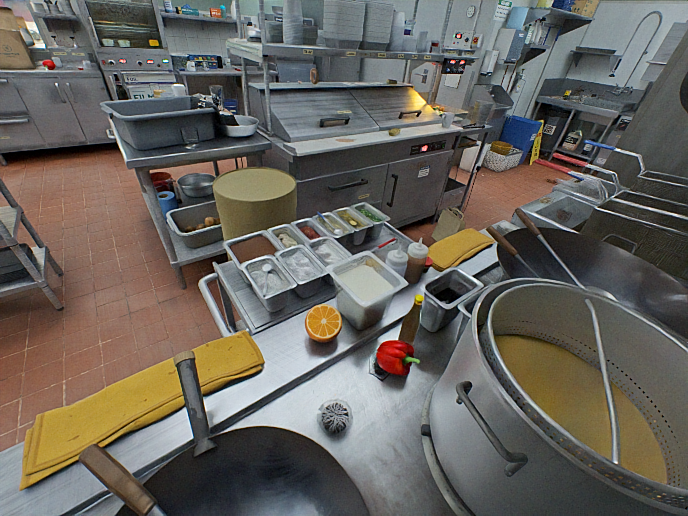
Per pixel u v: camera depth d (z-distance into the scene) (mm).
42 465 531
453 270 899
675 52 1594
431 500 569
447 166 2563
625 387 564
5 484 518
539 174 4411
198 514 484
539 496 400
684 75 1594
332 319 780
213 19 3903
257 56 1622
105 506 524
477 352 449
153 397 642
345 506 473
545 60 4383
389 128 2141
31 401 1384
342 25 1767
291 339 802
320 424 645
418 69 4196
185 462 489
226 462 516
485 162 4425
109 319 1779
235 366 712
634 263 1047
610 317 561
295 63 4532
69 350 1601
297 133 1766
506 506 454
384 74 4709
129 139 1498
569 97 4988
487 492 475
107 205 2778
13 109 3022
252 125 1747
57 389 1436
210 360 720
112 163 3513
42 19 3261
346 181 1965
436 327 862
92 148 3821
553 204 1447
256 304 915
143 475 561
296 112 1876
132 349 1636
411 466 611
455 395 521
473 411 392
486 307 604
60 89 3140
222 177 1556
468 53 2511
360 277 851
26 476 520
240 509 504
